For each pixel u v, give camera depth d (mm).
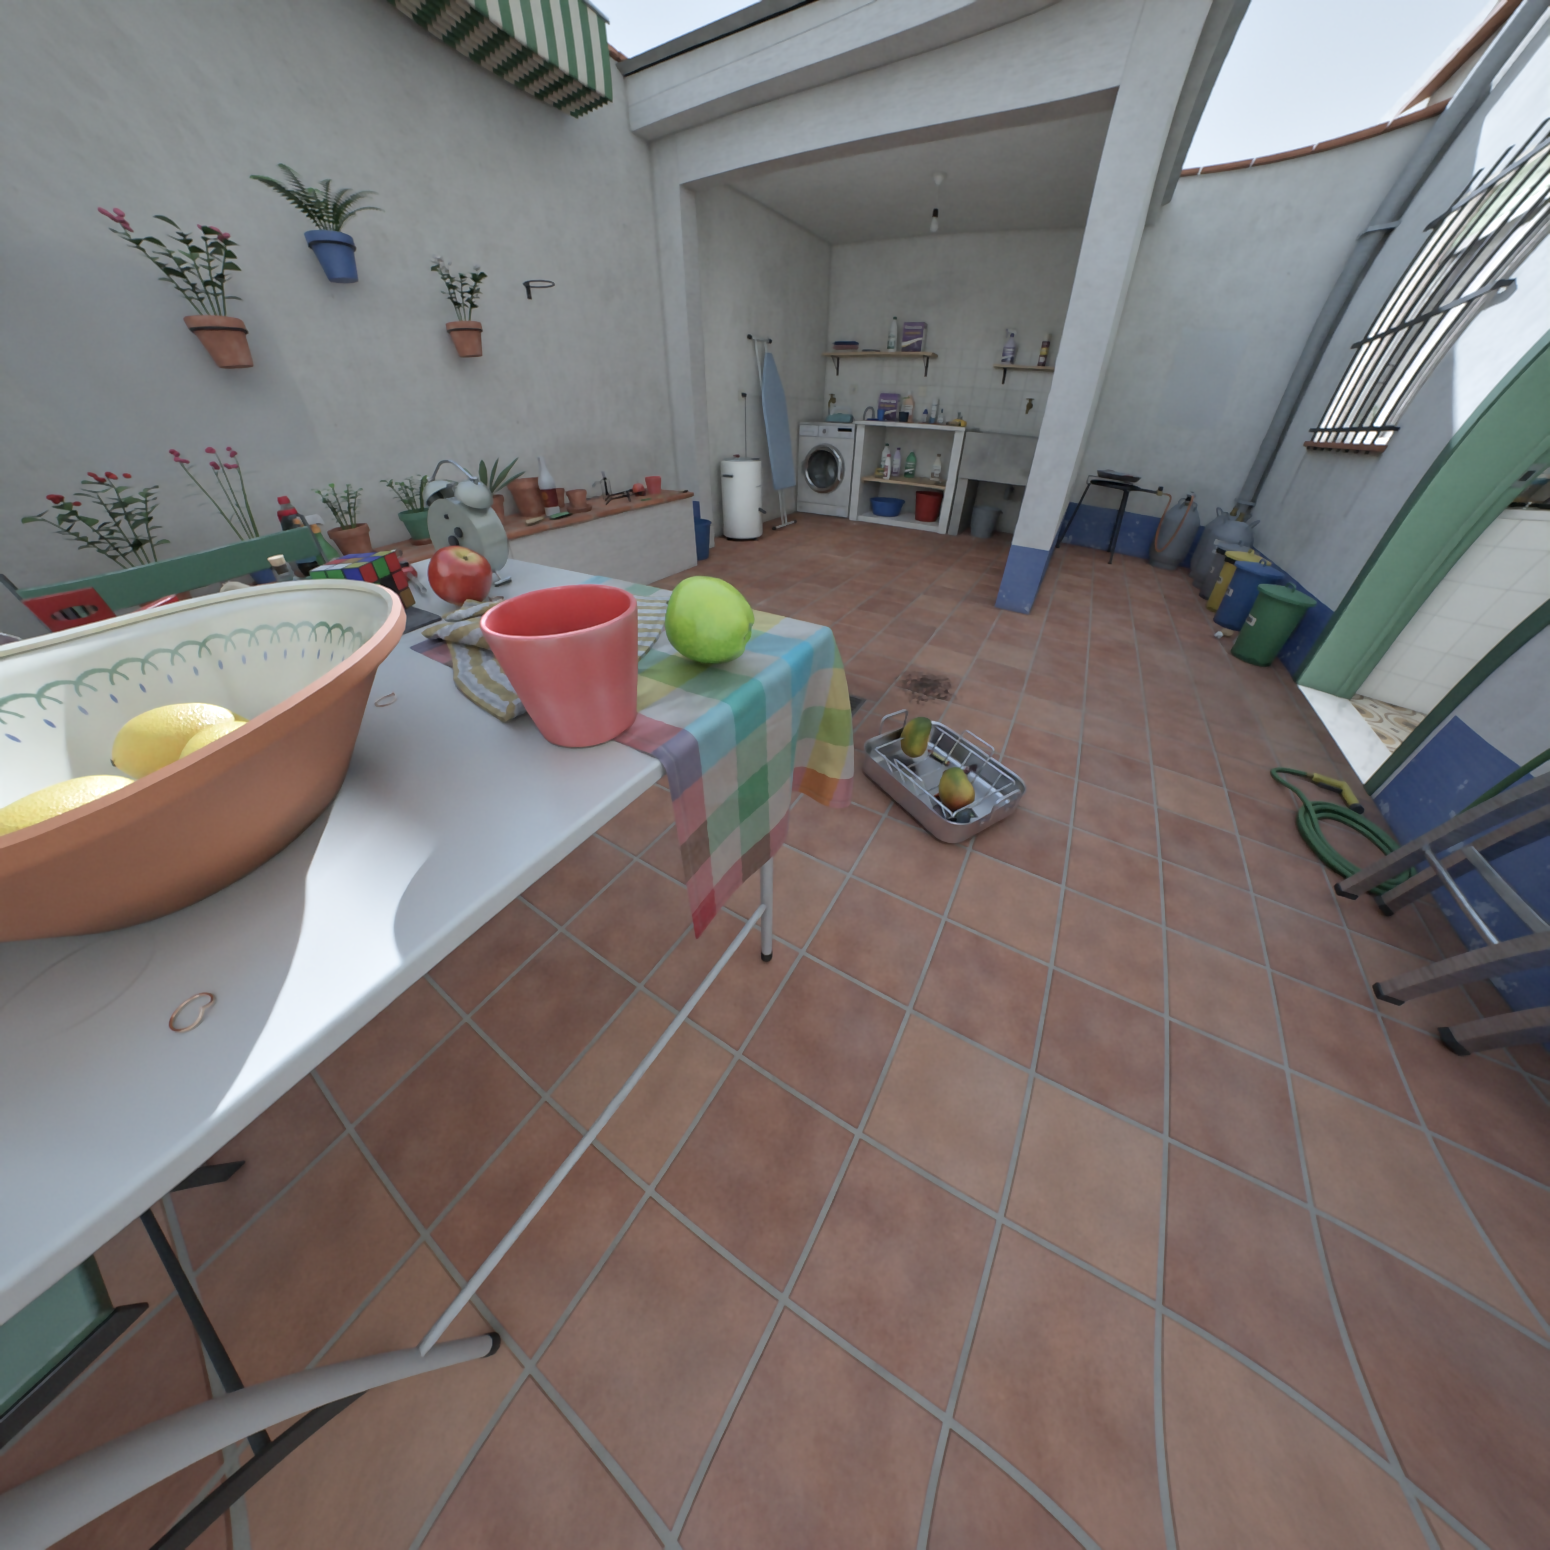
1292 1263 551
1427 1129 663
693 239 2446
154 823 168
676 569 3064
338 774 290
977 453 3675
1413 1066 739
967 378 3852
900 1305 556
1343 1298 522
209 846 205
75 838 138
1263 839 1232
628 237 2309
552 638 279
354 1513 412
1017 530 2395
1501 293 1424
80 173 1023
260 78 1168
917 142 1767
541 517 2190
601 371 2519
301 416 1537
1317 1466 434
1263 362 2777
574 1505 417
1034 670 2038
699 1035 851
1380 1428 453
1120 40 1296
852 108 1720
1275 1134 679
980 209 2832
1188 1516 411
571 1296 558
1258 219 2432
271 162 1226
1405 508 1534
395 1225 602
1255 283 2587
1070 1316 533
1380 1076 731
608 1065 805
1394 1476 435
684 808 382
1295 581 2298
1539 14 1852
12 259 993
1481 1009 815
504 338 2031
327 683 214
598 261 2236
